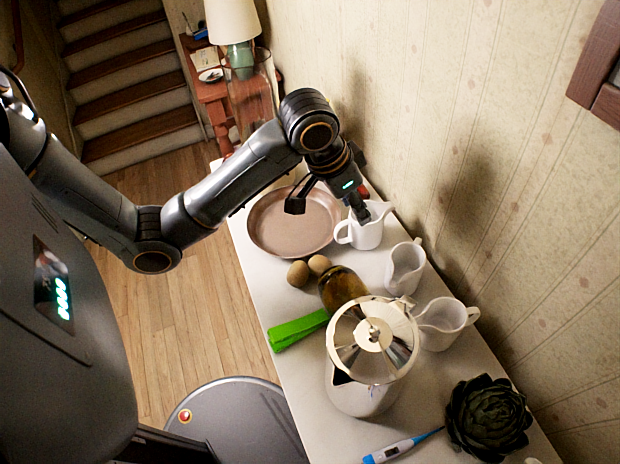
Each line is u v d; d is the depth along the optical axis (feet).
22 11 5.566
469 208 1.617
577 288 1.069
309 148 1.352
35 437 0.391
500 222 1.422
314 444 1.511
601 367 1.009
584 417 1.129
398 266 2.084
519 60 1.013
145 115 7.765
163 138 7.524
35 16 6.162
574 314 1.107
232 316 4.894
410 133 1.911
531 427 1.372
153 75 7.888
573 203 0.999
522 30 0.945
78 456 0.467
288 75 3.902
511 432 1.108
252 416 3.194
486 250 1.583
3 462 0.300
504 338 1.617
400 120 1.963
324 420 1.583
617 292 0.894
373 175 2.632
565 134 0.945
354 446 1.481
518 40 0.979
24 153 0.996
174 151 7.820
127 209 1.508
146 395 4.221
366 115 2.373
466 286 1.857
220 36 3.571
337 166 1.511
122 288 5.434
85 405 0.543
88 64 7.716
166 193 6.863
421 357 1.723
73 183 1.224
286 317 1.985
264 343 4.569
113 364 0.726
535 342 1.377
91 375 0.608
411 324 1.201
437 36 1.371
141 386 4.310
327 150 1.427
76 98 7.501
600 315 0.981
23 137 0.985
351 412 1.497
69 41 7.715
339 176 1.543
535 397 1.442
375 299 1.287
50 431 0.426
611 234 0.874
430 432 1.447
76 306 0.680
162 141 7.568
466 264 1.794
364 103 2.333
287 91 4.207
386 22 1.692
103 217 1.374
